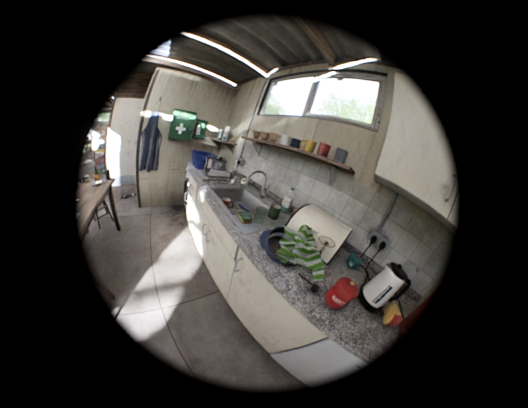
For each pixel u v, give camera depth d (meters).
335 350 0.265
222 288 0.946
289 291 0.431
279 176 1.240
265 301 0.540
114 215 0.939
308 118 0.966
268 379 0.380
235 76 1.542
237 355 0.551
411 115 0.250
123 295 0.515
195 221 1.324
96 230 0.763
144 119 1.104
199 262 1.313
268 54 0.876
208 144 2.027
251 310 0.647
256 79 1.410
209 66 1.265
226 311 0.912
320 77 0.835
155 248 1.180
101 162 1.620
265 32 0.535
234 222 0.750
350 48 0.431
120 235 1.002
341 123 0.776
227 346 0.605
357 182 0.757
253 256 0.557
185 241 1.503
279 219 0.957
